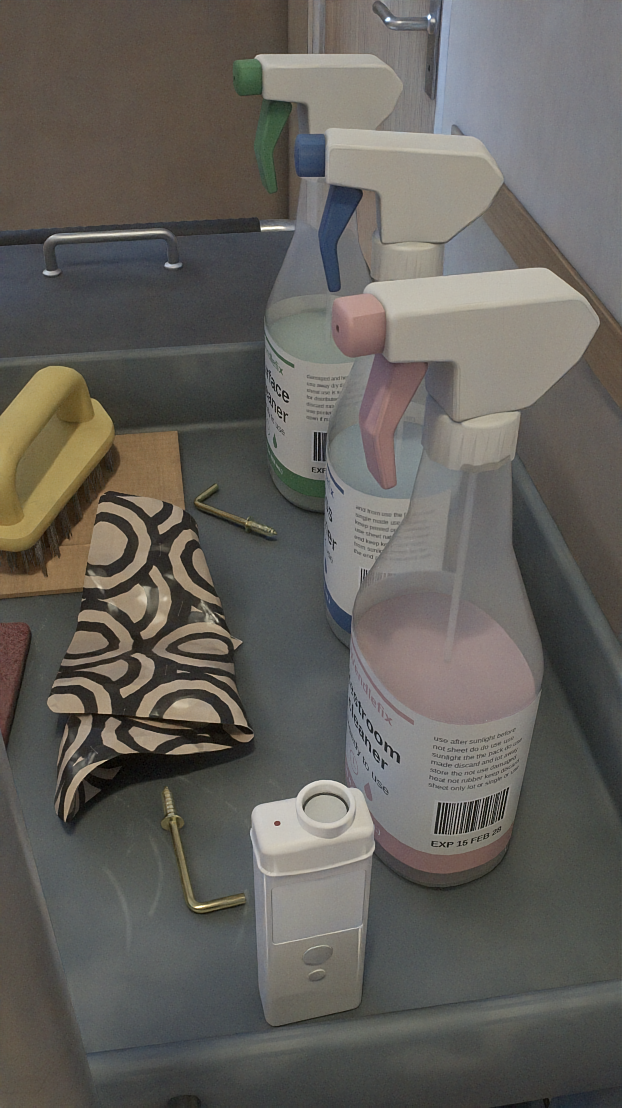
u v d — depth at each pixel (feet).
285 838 1.208
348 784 1.694
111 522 2.075
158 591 2.025
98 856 1.655
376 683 1.447
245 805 1.735
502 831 1.568
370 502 1.773
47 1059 0.579
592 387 3.013
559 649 1.933
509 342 1.171
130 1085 1.198
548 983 1.498
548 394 3.366
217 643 1.975
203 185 8.981
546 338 1.186
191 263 3.262
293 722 1.876
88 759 1.663
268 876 1.226
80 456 2.271
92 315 2.985
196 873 1.634
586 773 1.794
